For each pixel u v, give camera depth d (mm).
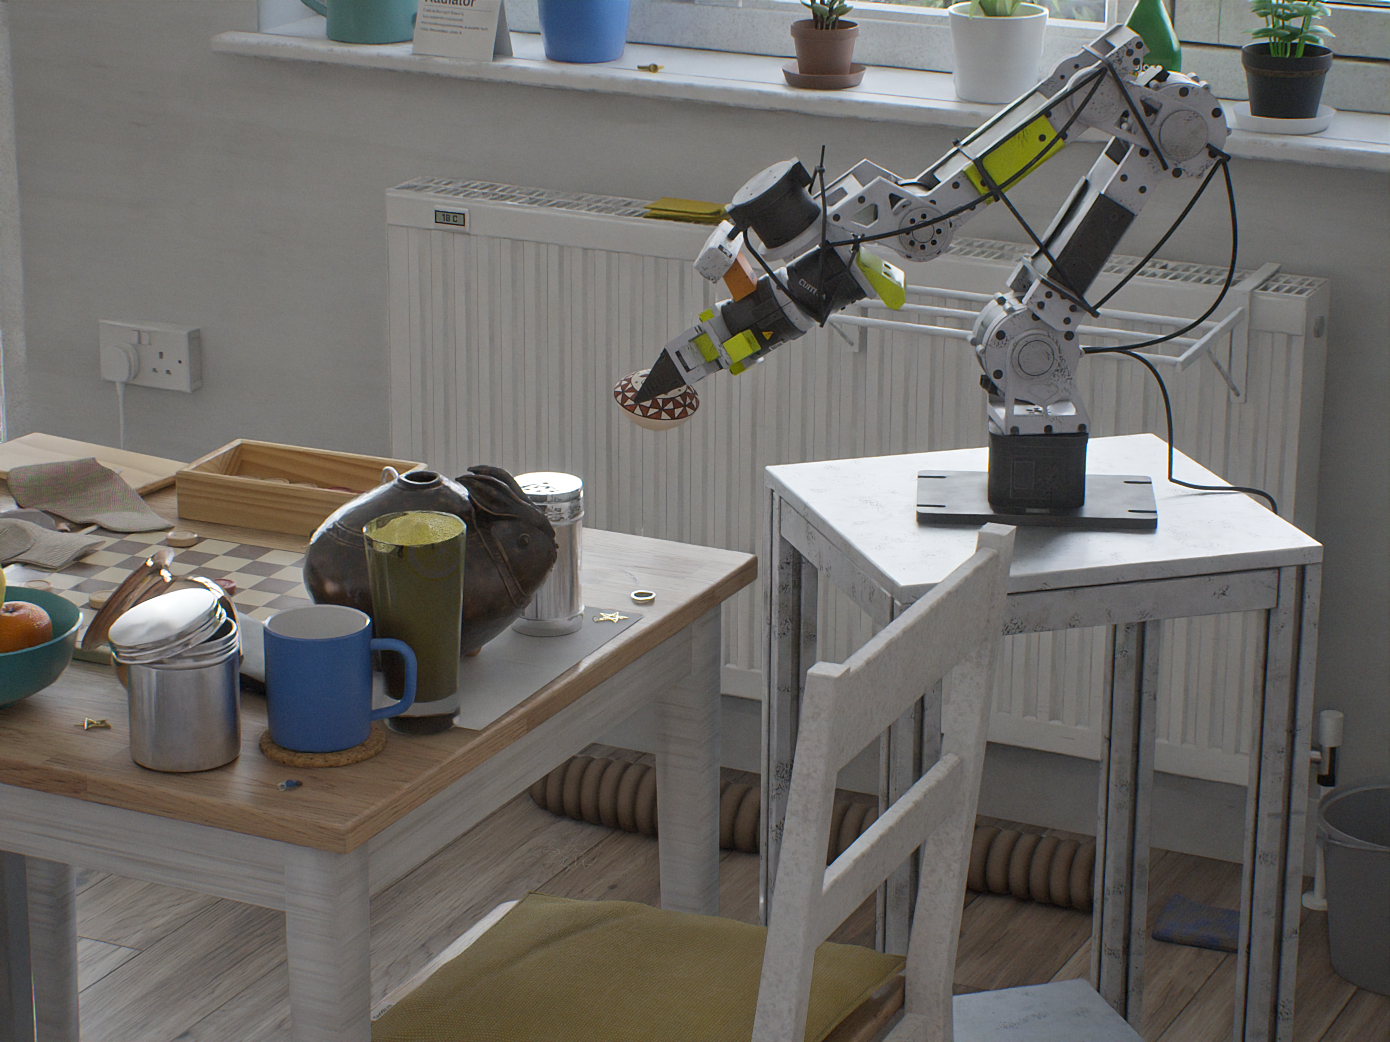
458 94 4602
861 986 2937
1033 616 3015
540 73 4484
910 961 2989
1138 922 3511
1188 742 4253
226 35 4687
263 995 4021
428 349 4573
